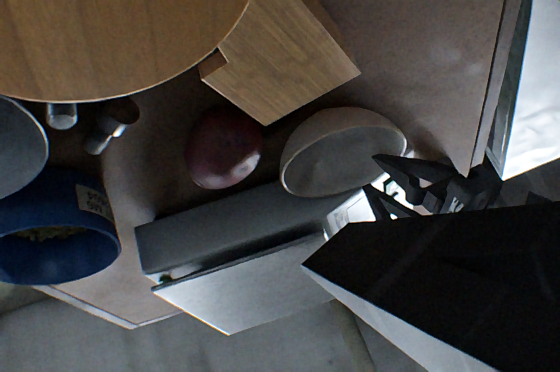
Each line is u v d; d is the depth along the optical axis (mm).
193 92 451
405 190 463
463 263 61
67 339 2625
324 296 772
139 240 568
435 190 450
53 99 162
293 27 346
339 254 70
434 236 66
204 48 170
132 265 686
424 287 58
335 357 2543
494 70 594
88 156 468
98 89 167
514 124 865
